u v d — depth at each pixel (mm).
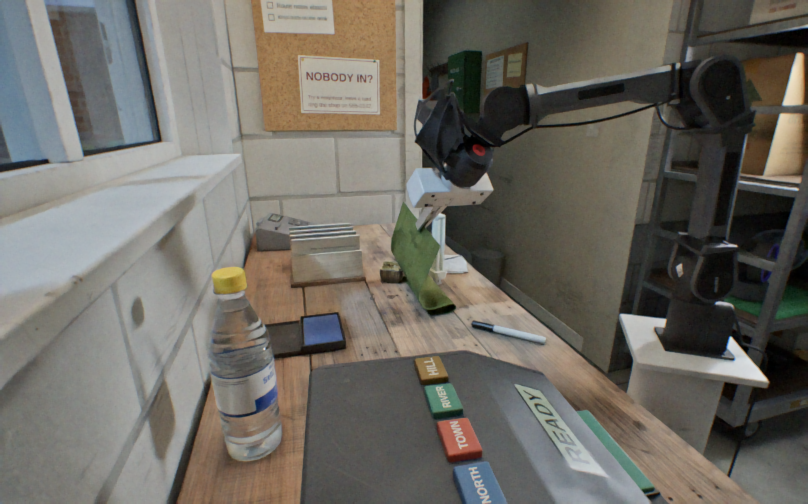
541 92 559
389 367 368
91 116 3921
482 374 360
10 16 473
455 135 583
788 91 1369
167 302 469
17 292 225
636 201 1853
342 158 1426
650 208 1891
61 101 527
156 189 550
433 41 4188
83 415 277
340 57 1313
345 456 271
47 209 428
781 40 1609
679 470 444
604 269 2093
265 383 438
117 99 988
